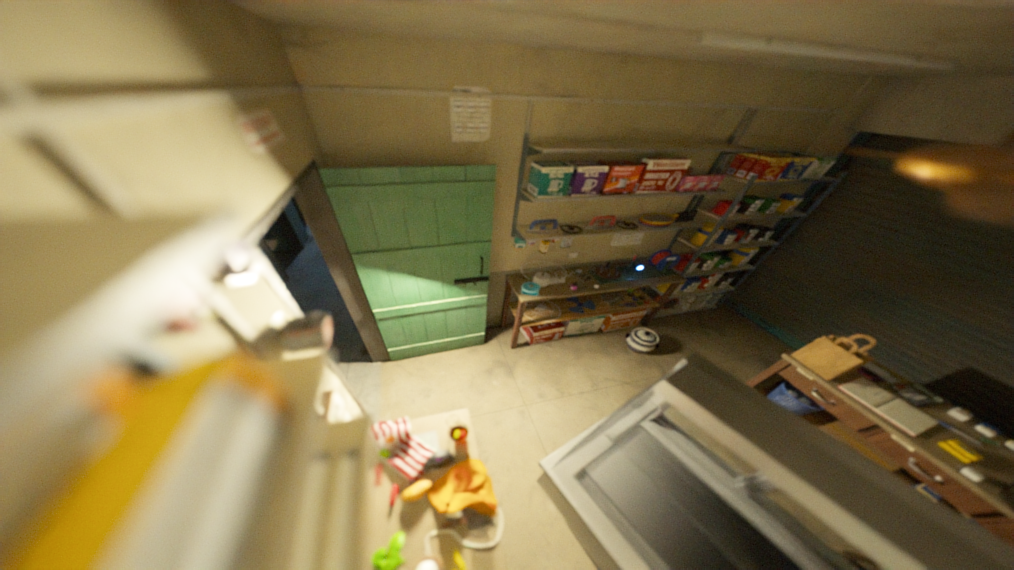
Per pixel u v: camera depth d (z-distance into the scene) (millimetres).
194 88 588
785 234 2591
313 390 376
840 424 1806
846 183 2386
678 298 3078
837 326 2581
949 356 2046
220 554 211
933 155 554
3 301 143
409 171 1420
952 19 622
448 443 1300
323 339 764
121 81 429
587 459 1330
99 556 153
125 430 236
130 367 369
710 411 997
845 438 1731
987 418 1943
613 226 2144
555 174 1676
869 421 1492
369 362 2549
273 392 313
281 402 325
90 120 362
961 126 1744
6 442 101
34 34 330
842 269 2484
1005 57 1028
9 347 120
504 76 1441
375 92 1353
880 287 2302
